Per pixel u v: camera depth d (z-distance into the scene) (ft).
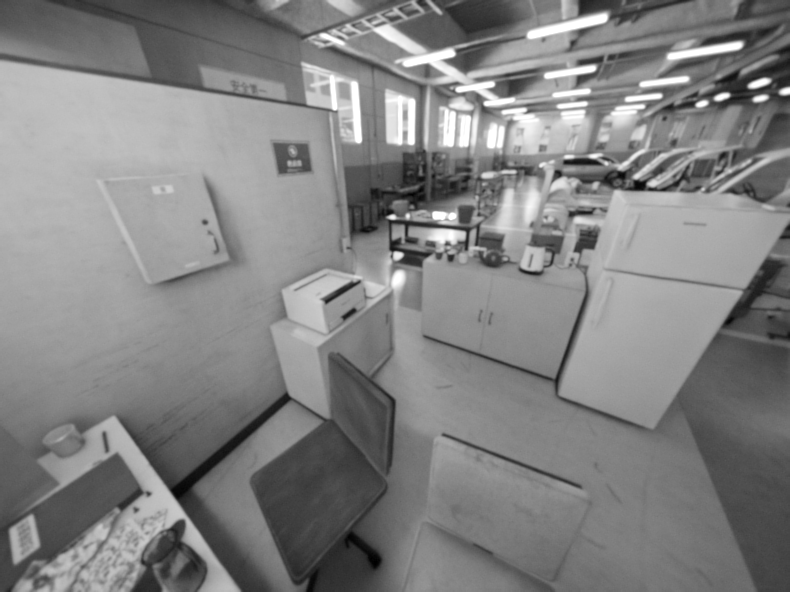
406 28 17.191
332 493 3.567
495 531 2.788
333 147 6.140
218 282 4.680
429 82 27.977
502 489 2.565
